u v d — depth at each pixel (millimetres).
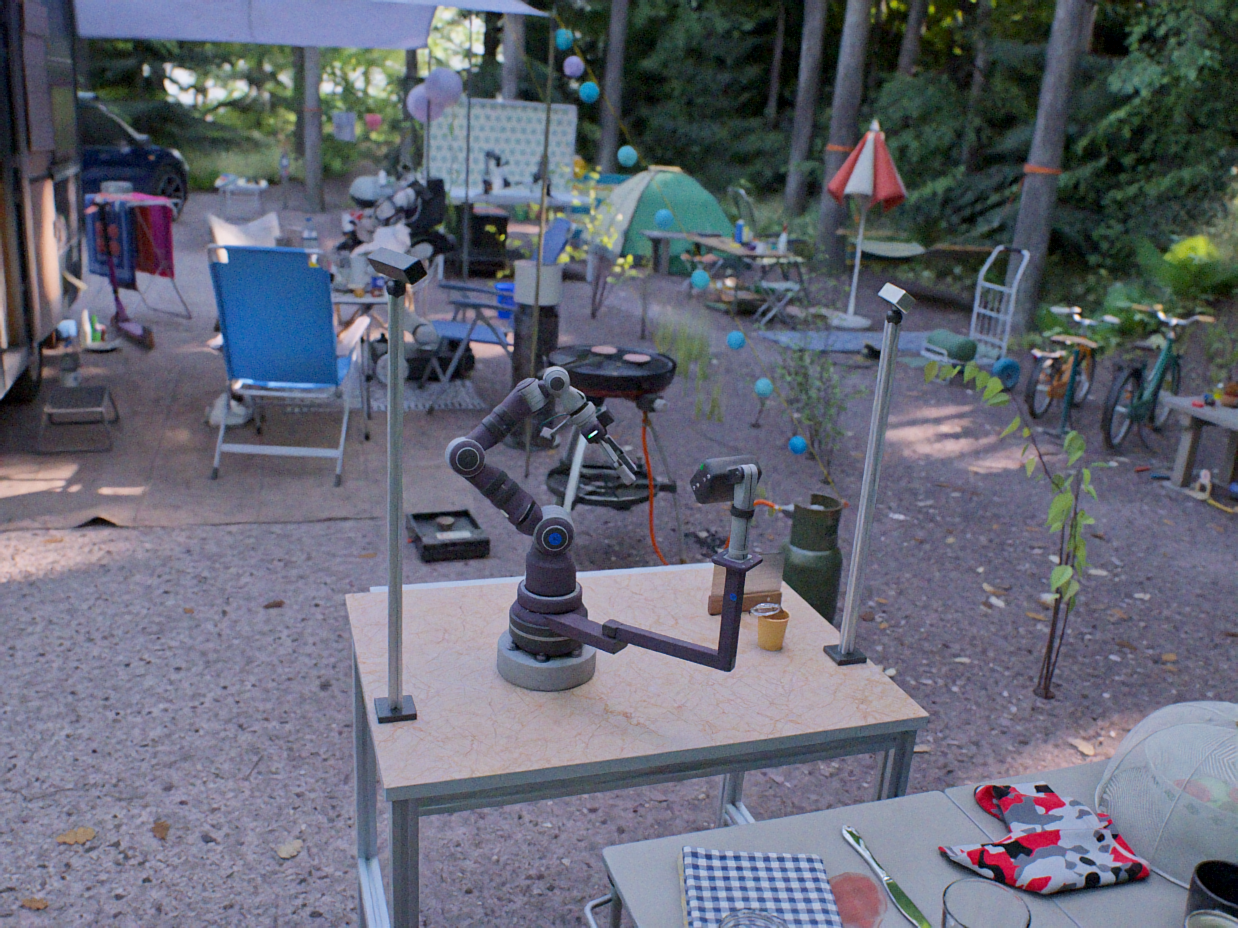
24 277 5378
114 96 20253
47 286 5609
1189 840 1340
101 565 3934
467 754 1576
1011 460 6092
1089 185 12475
